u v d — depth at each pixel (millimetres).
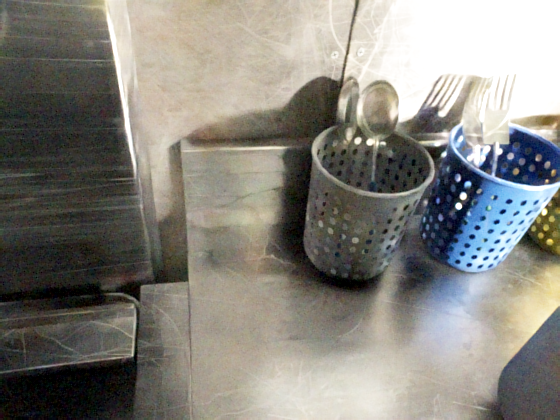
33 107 316
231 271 474
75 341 401
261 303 448
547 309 478
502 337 447
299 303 453
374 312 453
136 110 382
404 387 399
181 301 441
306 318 440
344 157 480
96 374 531
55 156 346
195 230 512
